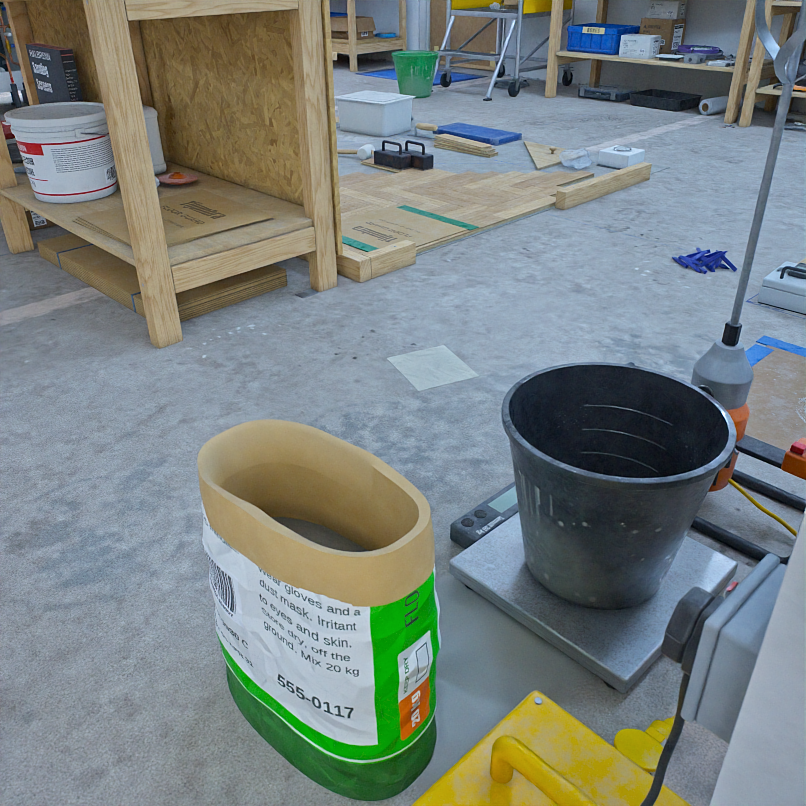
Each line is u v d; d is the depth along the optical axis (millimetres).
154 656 1105
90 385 1797
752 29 4075
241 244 2024
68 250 2446
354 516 945
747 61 4166
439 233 2653
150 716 1019
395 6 6532
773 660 377
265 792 925
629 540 999
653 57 4644
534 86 5522
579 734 769
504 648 1109
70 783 938
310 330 2041
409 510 838
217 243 1991
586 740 764
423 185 3201
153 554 1292
